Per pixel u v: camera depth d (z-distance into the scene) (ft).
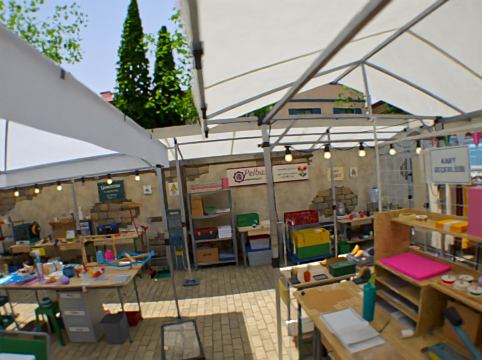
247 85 4.870
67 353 7.120
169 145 13.796
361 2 2.652
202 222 16.851
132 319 9.135
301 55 4.134
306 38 3.415
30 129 7.019
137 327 9.085
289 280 6.802
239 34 2.692
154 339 8.263
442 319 3.542
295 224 15.860
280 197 17.245
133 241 14.433
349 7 2.722
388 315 4.352
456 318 2.583
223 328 8.839
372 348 3.530
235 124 11.909
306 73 2.979
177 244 15.757
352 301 5.189
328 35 3.548
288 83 6.033
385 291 4.693
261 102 7.046
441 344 2.877
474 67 4.405
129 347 7.763
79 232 13.233
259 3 2.169
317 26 3.084
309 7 2.497
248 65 3.797
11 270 14.325
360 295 5.386
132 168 9.346
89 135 3.148
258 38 2.957
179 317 9.703
